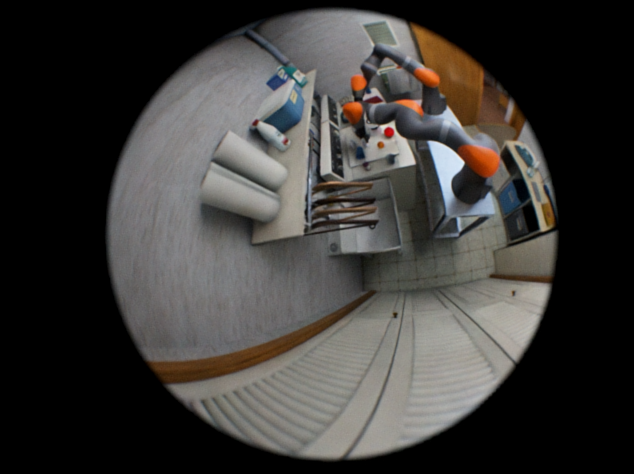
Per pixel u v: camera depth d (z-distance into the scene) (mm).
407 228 1662
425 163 1658
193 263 349
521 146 371
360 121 801
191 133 319
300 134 574
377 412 135
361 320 780
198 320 309
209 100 344
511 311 260
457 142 412
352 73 1055
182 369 120
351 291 1453
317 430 99
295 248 831
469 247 1237
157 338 143
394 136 968
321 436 80
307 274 888
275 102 494
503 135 904
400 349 386
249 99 566
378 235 1285
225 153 325
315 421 127
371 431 85
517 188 731
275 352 387
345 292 1324
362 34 491
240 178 380
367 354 408
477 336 268
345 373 309
